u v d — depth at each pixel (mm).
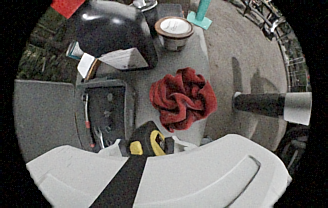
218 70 874
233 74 849
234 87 864
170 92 204
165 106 187
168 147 88
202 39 187
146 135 89
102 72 222
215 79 889
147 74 211
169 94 202
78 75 238
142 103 217
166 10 316
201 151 52
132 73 214
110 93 192
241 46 758
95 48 70
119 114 194
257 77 769
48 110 70
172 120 176
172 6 305
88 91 201
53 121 85
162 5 310
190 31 123
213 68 879
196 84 194
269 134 765
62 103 123
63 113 127
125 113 153
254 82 793
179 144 83
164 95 184
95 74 226
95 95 198
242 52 773
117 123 196
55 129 89
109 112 170
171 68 205
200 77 172
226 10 634
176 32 125
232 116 896
